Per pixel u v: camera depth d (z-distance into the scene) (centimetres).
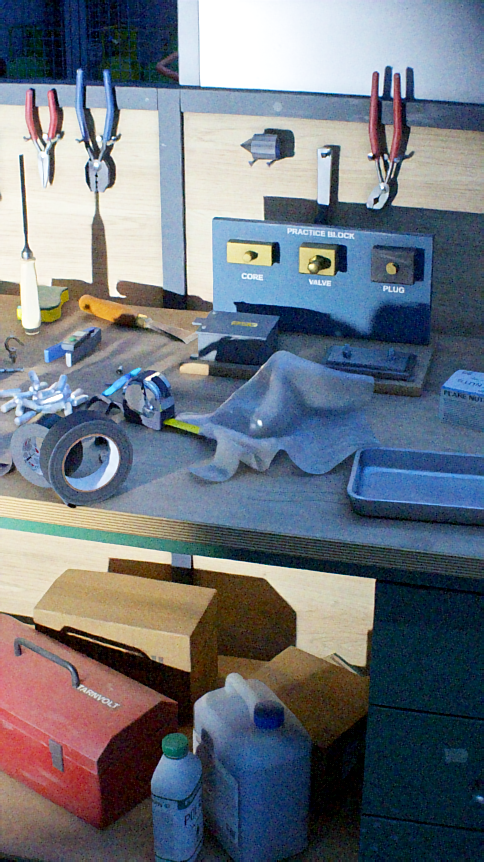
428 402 209.6
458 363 222.5
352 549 174.2
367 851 199.9
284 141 231.2
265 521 178.7
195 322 221.3
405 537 174.5
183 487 187.0
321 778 225.8
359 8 219.1
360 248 220.4
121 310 236.9
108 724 222.4
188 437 200.2
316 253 219.8
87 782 222.1
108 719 223.5
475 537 174.2
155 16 699.3
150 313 243.0
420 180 227.8
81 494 181.8
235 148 234.0
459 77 219.6
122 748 222.9
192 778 211.1
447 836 194.8
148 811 229.7
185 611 249.9
